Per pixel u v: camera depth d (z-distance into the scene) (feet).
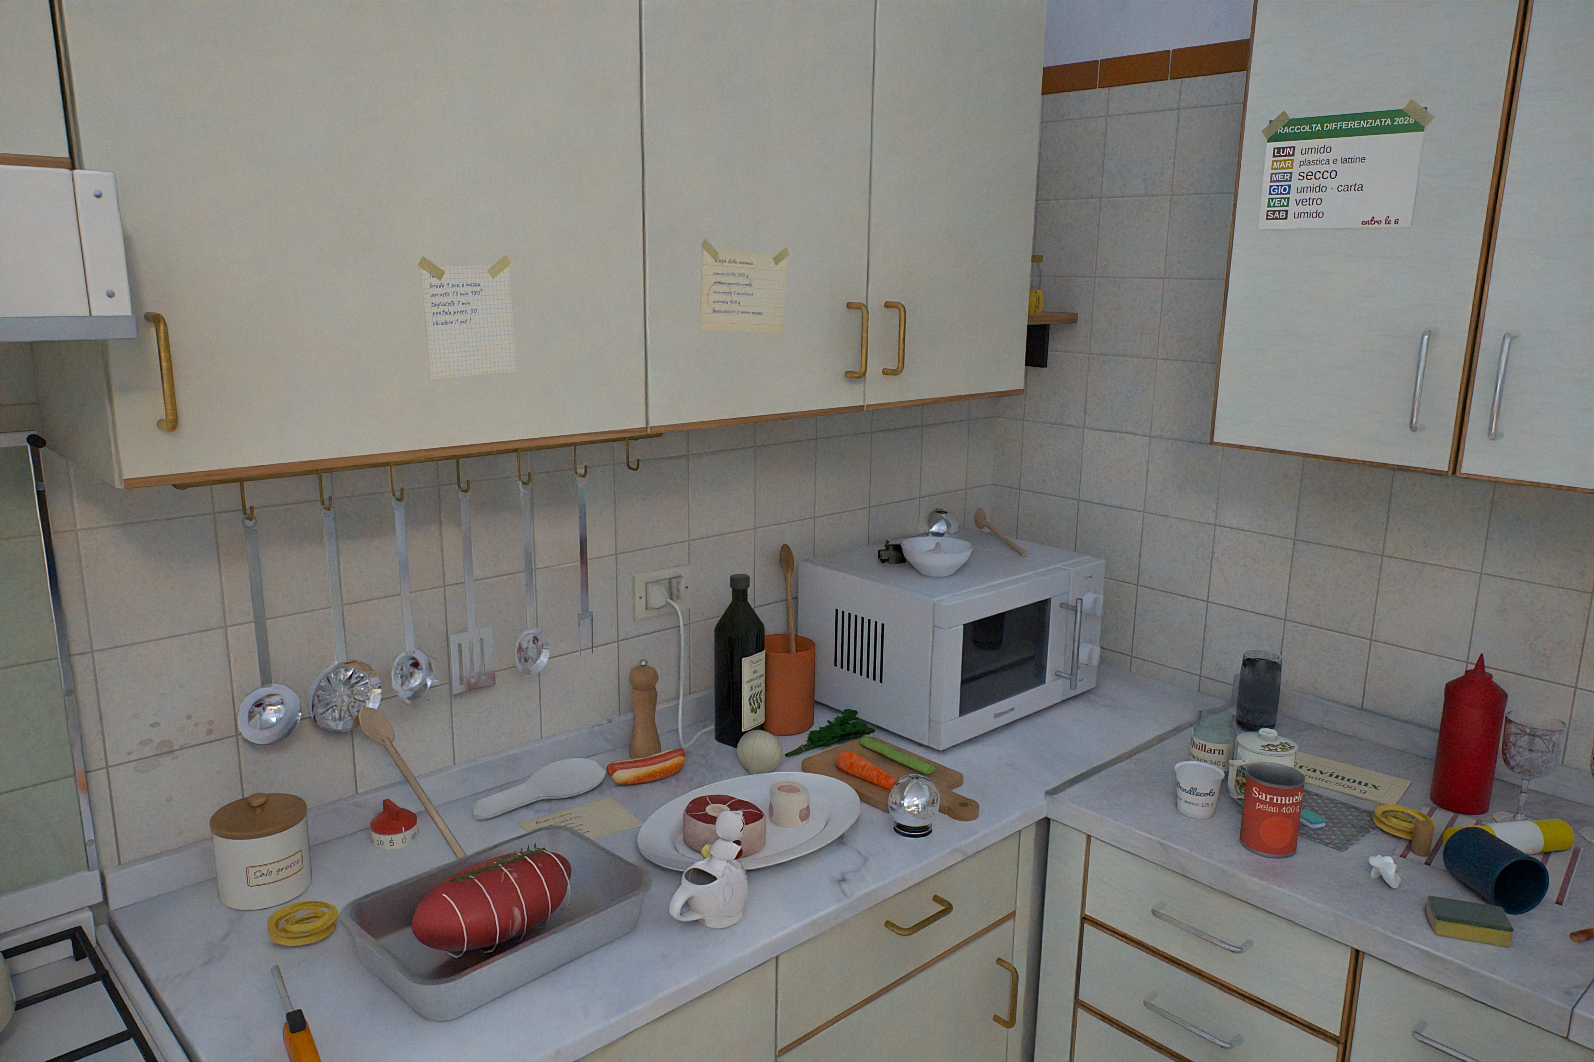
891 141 5.518
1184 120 6.891
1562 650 5.843
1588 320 4.631
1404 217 5.063
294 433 3.874
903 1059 5.458
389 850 5.237
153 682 4.746
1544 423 4.793
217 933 4.585
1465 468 5.034
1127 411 7.451
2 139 3.207
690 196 4.788
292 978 4.305
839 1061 5.123
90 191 2.989
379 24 3.827
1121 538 7.620
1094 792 5.837
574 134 4.379
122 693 4.675
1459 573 6.140
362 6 3.782
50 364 4.047
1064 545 7.961
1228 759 5.943
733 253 4.987
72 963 4.523
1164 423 7.271
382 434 4.079
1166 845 5.344
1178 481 7.258
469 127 4.096
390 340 4.039
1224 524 7.073
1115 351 7.452
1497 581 6.013
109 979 4.213
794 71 5.043
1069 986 5.983
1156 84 6.988
